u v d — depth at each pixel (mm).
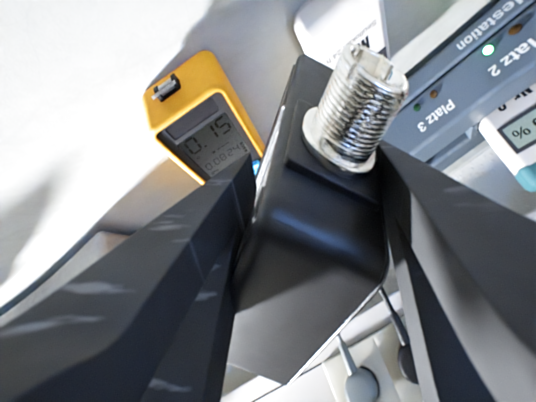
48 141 169
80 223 233
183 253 53
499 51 238
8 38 131
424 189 56
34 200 197
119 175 214
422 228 53
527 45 232
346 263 59
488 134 274
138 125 189
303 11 171
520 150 256
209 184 72
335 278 61
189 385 61
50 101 153
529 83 251
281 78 213
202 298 69
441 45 268
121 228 263
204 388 60
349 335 393
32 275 257
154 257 51
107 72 155
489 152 405
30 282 264
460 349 55
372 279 60
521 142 256
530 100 260
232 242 74
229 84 184
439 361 55
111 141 189
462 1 236
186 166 195
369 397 340
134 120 185
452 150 305
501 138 265
